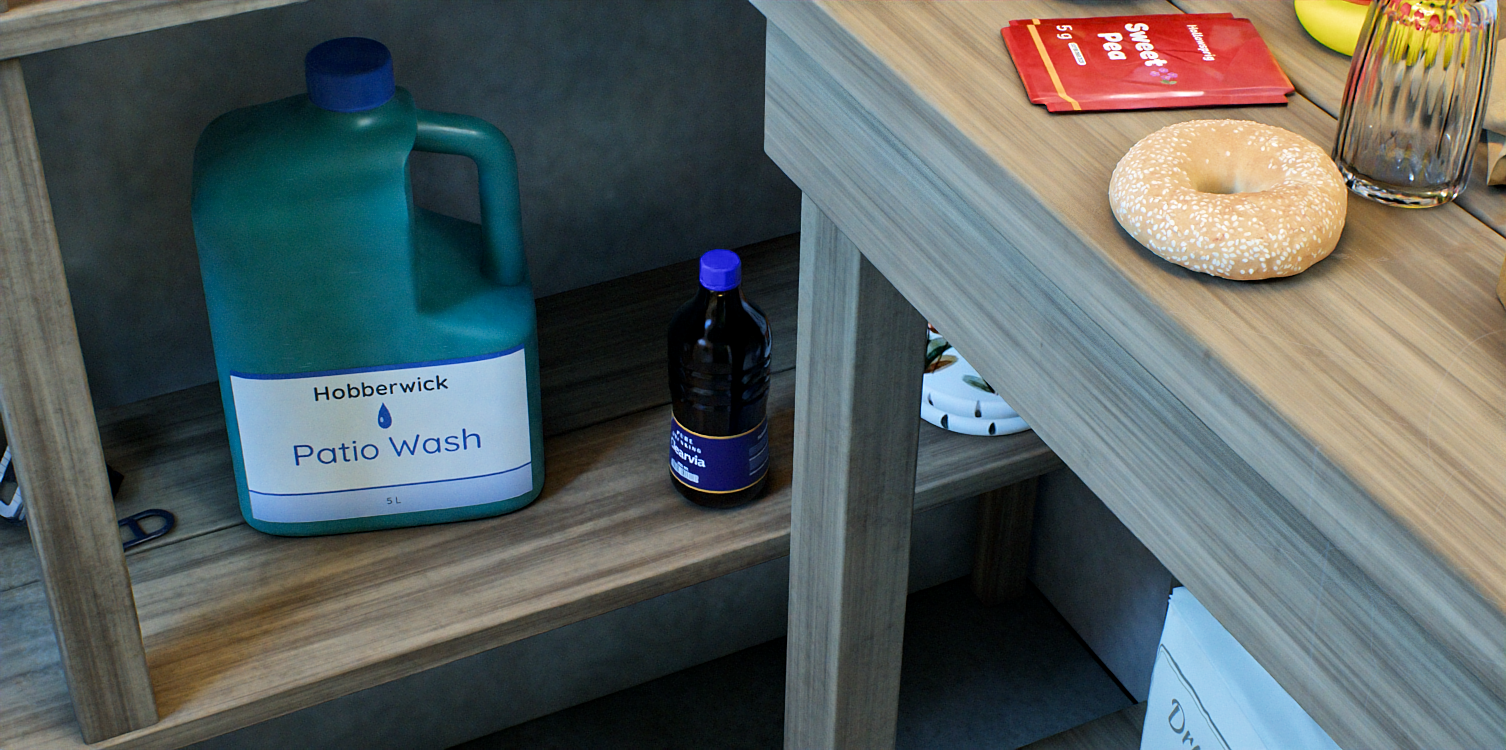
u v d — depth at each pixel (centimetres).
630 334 143.6
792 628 123.2
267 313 116.1
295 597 121.9
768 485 130.8
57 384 99.7
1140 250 77.3
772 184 152.8
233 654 118.1
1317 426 68.9
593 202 146.5
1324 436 68.5
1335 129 84.7
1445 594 64.3
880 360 107.1
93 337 134.5
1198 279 75.8
